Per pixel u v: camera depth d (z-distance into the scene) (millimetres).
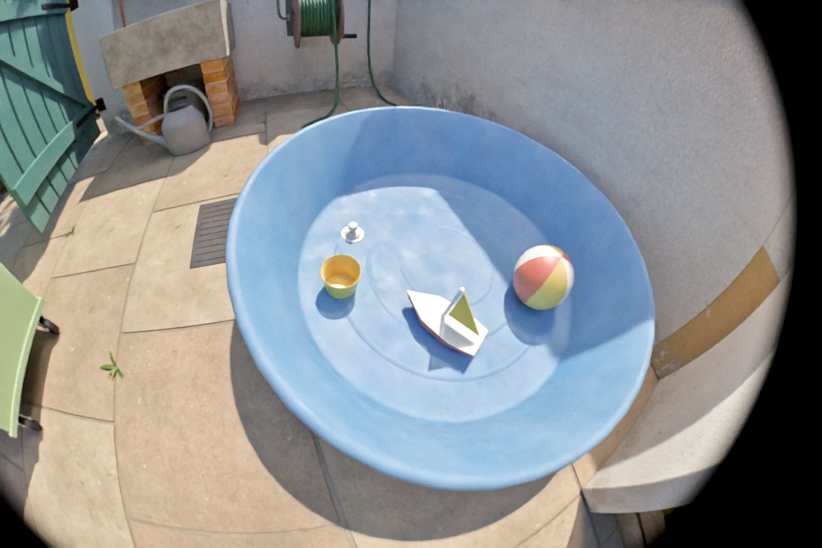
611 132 455
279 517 223
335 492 271
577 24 431
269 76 1440
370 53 1515
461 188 819
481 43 838
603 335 323
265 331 292
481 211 739
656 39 222
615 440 221
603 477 153
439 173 852
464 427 306
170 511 179
